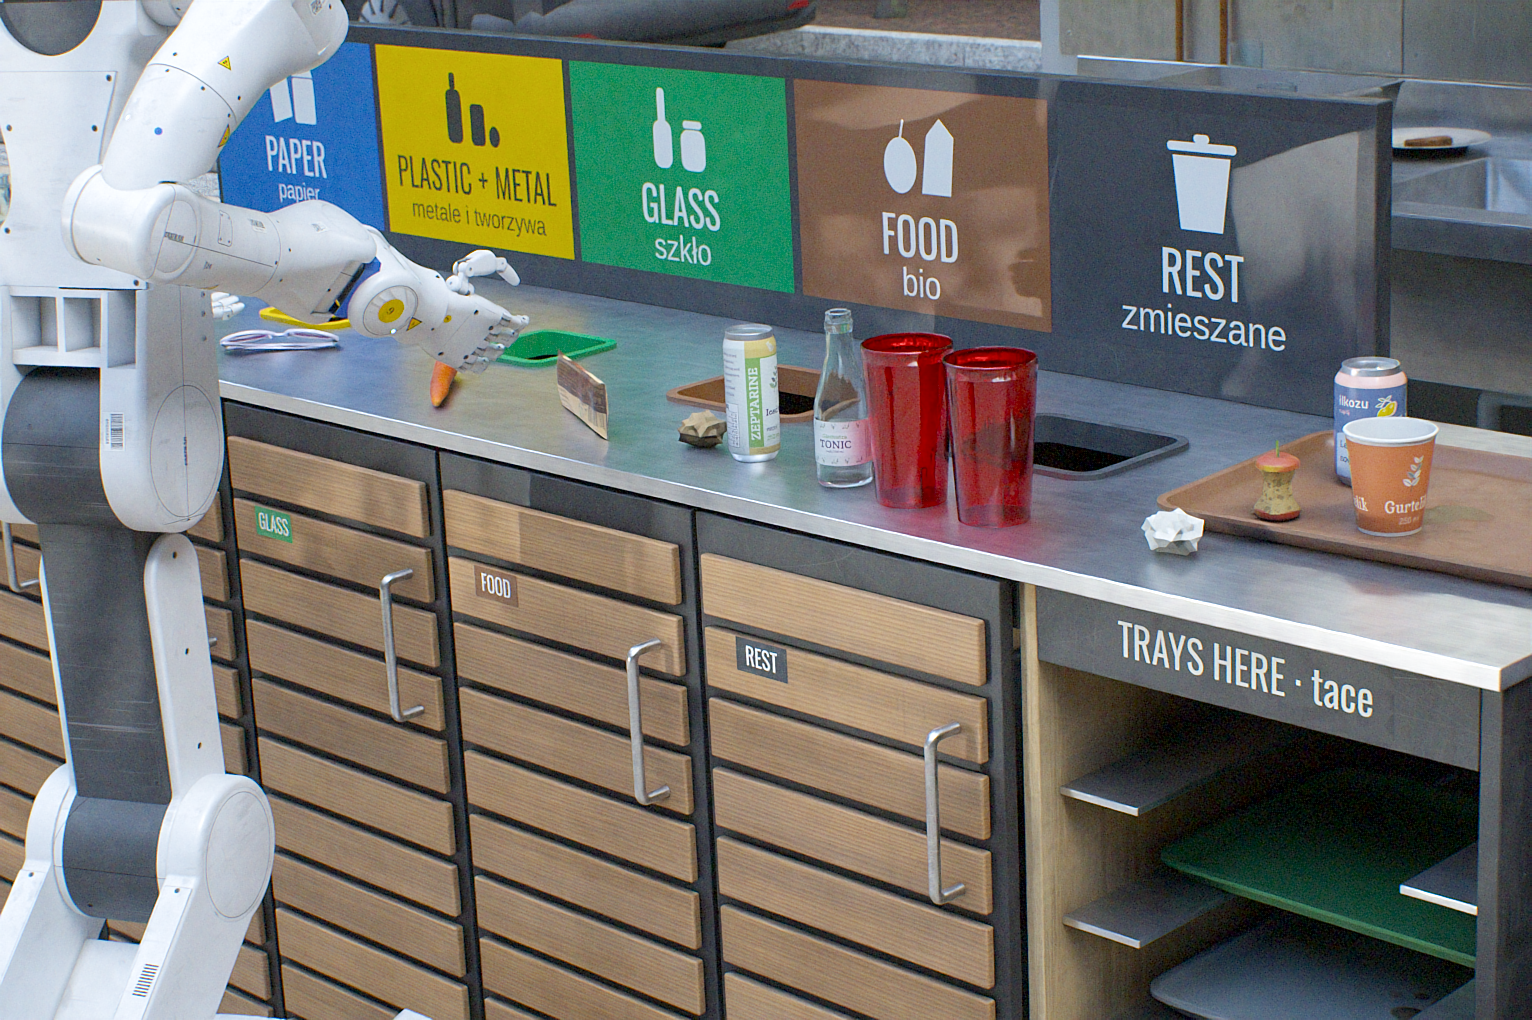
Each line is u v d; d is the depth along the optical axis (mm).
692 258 3632
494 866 3228
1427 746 2340
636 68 3624
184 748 2849
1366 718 2376
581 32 11727
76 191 2493
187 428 2761
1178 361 3127
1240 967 2878
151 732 2829
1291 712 2430
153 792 2851
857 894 2814
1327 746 2994
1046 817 2671
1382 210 2914
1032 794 2665
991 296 3295
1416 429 2607
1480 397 4715
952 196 3301
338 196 4124
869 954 2840
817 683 2785
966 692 2663
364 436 3235
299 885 3524
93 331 2771
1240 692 2463
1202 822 2853
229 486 3454
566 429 3111
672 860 3003
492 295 3818
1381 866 2777
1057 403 3118
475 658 3164
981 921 2718
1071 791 2668
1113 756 2730
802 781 2833
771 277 3540
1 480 2748
